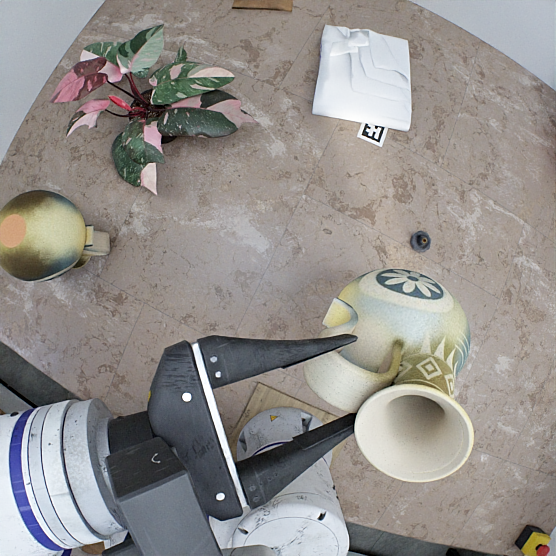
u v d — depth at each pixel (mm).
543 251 635
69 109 644
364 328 326
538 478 613
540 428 619
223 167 639
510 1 508
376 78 586
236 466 214
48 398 1339
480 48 655
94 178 638
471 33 655
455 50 653
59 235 417
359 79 596
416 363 263
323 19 654
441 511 612
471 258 634
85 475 139
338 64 608
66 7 566
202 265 631
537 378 624
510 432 619
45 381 1342
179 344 203
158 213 635
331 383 245
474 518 610
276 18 654
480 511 611
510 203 639
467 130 645
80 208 635
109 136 641
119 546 107
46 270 424
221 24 653
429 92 648
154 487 103
